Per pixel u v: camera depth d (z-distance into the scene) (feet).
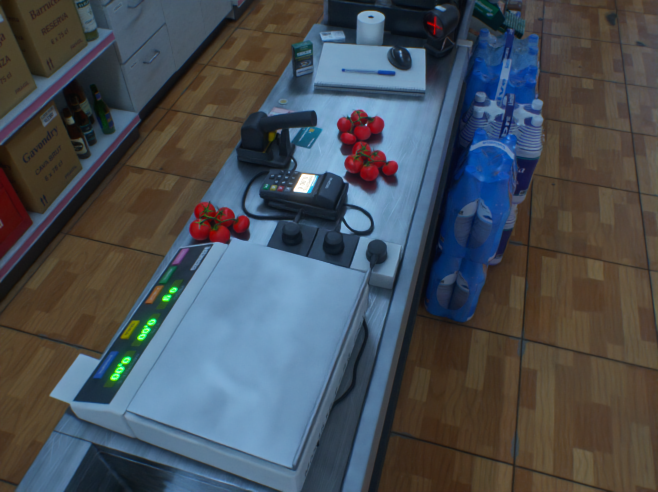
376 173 4.048
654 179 8.095
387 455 5.391
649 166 8.290
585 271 6.936
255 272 3.052
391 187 4.077
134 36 8.066
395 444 5.463
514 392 5.837
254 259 3.115
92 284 6.786
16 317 6.460
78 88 7.766
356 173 4.181
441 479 5.239
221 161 8.352
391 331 3.200
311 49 4.946
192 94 9.547
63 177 7.183
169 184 8.005
